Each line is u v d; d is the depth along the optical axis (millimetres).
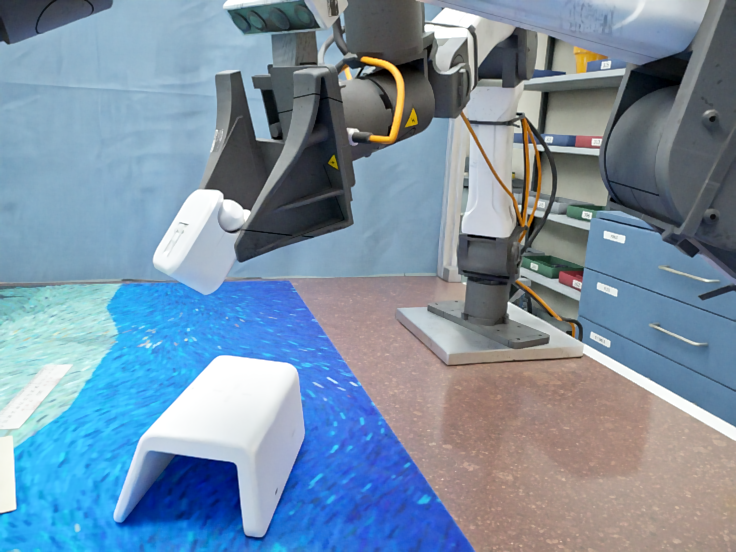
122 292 1047
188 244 368
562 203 2426
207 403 477
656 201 237
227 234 378
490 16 254
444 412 664
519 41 701
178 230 395
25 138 1031
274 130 445
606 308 1842
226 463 540
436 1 253
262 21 404
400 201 1262
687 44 222
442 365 798
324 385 714
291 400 541
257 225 382
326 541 445
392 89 457
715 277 1468
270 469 465
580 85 2482
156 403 647
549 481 541
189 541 438
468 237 840
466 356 801
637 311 1718
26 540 430
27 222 1060
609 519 491
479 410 673
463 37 541
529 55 723
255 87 441
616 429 646
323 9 371
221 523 459
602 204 2579
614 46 248
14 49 999
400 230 1277
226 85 430
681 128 213
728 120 211
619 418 672
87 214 1096
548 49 2871
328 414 643
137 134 1079
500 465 563
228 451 426
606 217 1864
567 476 551
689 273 1542
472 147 789
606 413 683
